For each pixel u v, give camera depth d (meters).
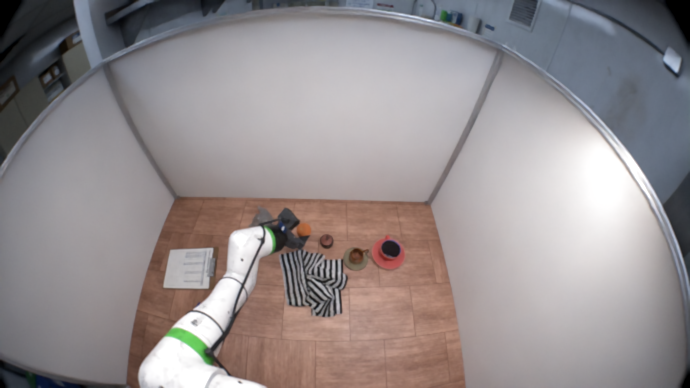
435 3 2.241
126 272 0.739
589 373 0.210
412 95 0.761
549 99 0.415
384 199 1.270
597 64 0.512
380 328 0.870
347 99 0.781
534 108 0.482
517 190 0.593
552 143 0.434
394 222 1.198
